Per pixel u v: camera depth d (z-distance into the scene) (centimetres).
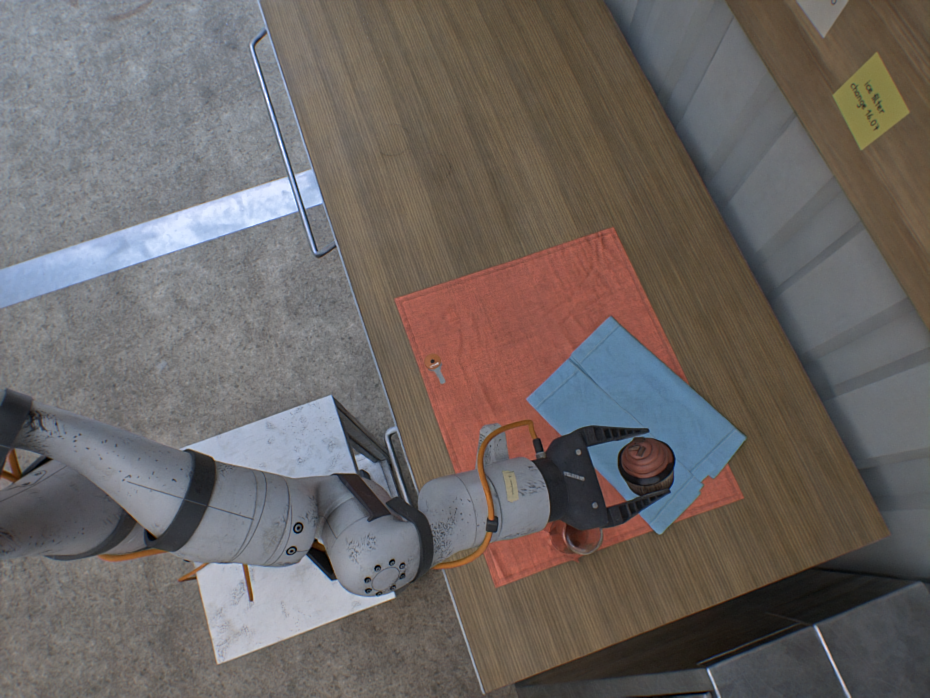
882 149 65.0
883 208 67.5
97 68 224.3
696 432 89.5
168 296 197.1
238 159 211.1
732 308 95.4
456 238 100.3
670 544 85.7
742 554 85.1
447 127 106.4
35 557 174.9
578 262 98.3
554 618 83.4
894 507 91.1
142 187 209.0
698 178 102.2
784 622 84.7
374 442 151.6
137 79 222.2
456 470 89.4
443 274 98.5
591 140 104.9
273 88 219.2
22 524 38.5
